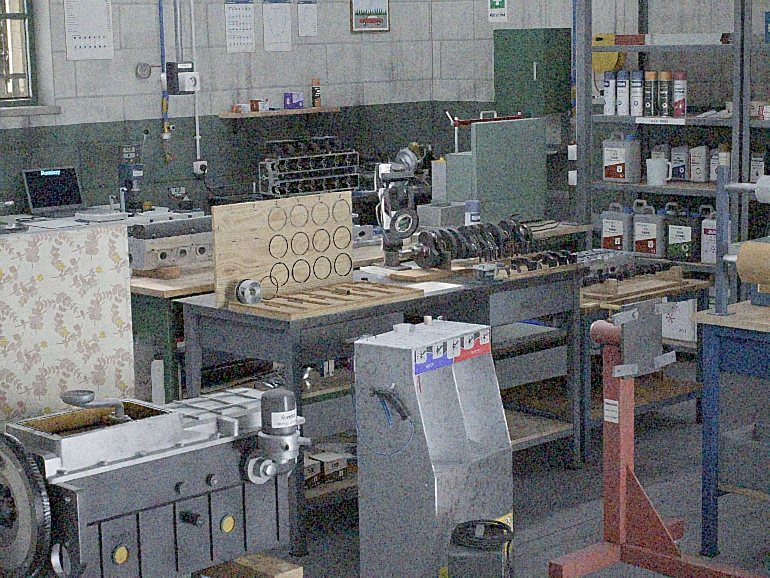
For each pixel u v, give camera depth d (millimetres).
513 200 7677
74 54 8625
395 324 5874
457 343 5262
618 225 8931
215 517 3498
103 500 3254
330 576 5454
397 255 6521
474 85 10247
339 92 9960
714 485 5537
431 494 5099
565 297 6527
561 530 5893
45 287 3605
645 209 9071
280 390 3422
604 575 5406
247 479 3491
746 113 8199
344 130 10021
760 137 8765
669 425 7387
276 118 9635
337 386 6698
